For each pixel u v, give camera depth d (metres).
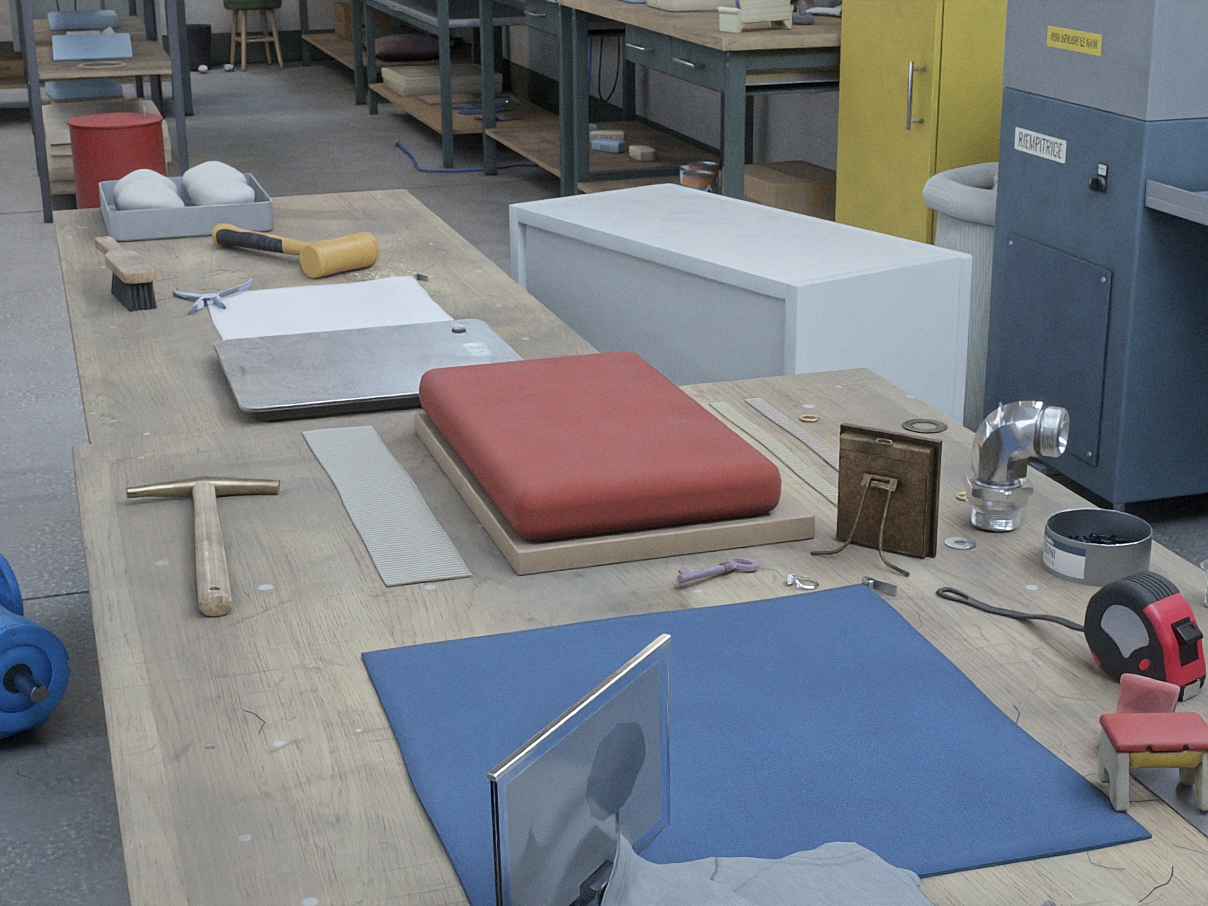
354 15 9.758
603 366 1.804
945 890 1.033
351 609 1.415
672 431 1.606
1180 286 3.523
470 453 1.608
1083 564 1.446
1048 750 1.183
